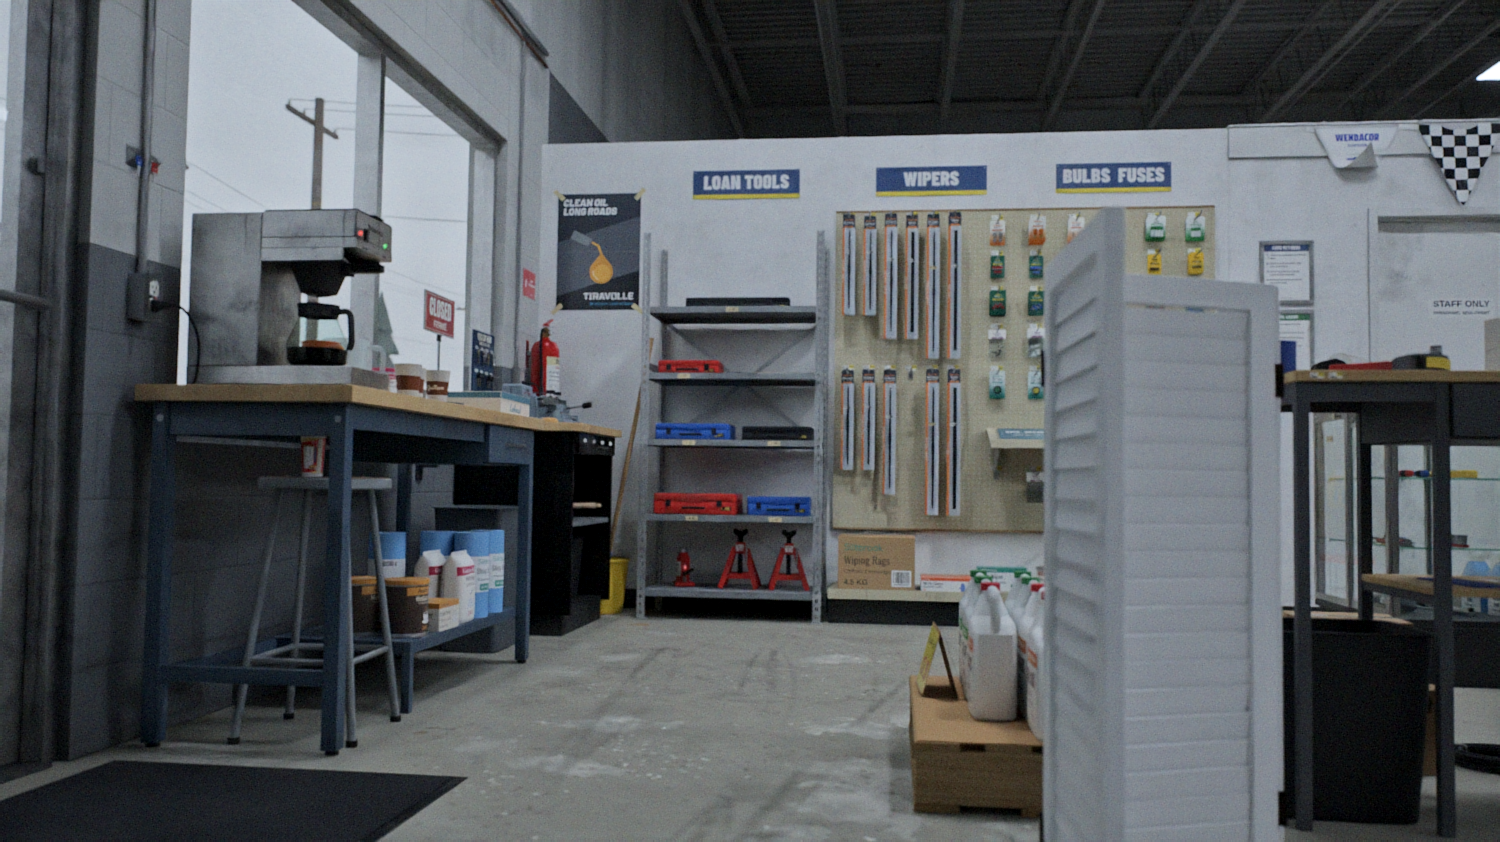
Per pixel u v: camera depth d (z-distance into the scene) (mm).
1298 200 5595
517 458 3969
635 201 6006
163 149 2943
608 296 5998
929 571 5729
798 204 5900
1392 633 2464
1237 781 1823
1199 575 1822
